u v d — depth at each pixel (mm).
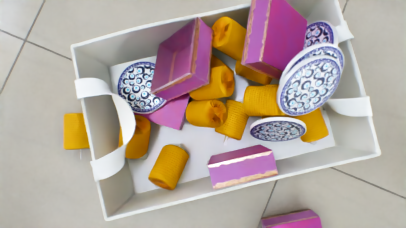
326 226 426
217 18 351
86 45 335
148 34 355
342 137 402
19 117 436
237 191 429
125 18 449
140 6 451
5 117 436
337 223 427
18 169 430
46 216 425
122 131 341
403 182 432
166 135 431
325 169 433
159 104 388
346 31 325
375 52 447
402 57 447
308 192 430
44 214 425
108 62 419
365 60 446
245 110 362
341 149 394
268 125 362
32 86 440
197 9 451
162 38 377
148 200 357
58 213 425
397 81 444
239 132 385
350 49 332
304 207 428
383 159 434
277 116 348
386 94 442
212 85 333
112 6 450
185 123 433
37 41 445
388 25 451
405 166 434
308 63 275
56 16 448
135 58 431
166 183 355
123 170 400
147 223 425
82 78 337
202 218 426
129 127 334
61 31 447
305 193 430
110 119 399
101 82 323
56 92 439
